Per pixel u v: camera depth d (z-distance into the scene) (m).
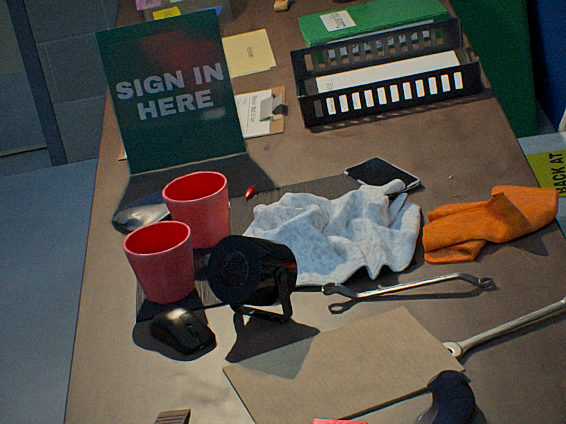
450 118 2.811
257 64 3.245
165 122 2.809
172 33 2.739
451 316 2.194
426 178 2.608
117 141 3.016
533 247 2.327
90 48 4.750
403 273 2.332
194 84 2.782
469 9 4.190
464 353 2.102
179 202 2.472
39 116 4.836
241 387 2.125
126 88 2.778
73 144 4.883
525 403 1.970
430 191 2.561
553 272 2.250
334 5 3.493
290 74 3.161
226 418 2.070
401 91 2.874
